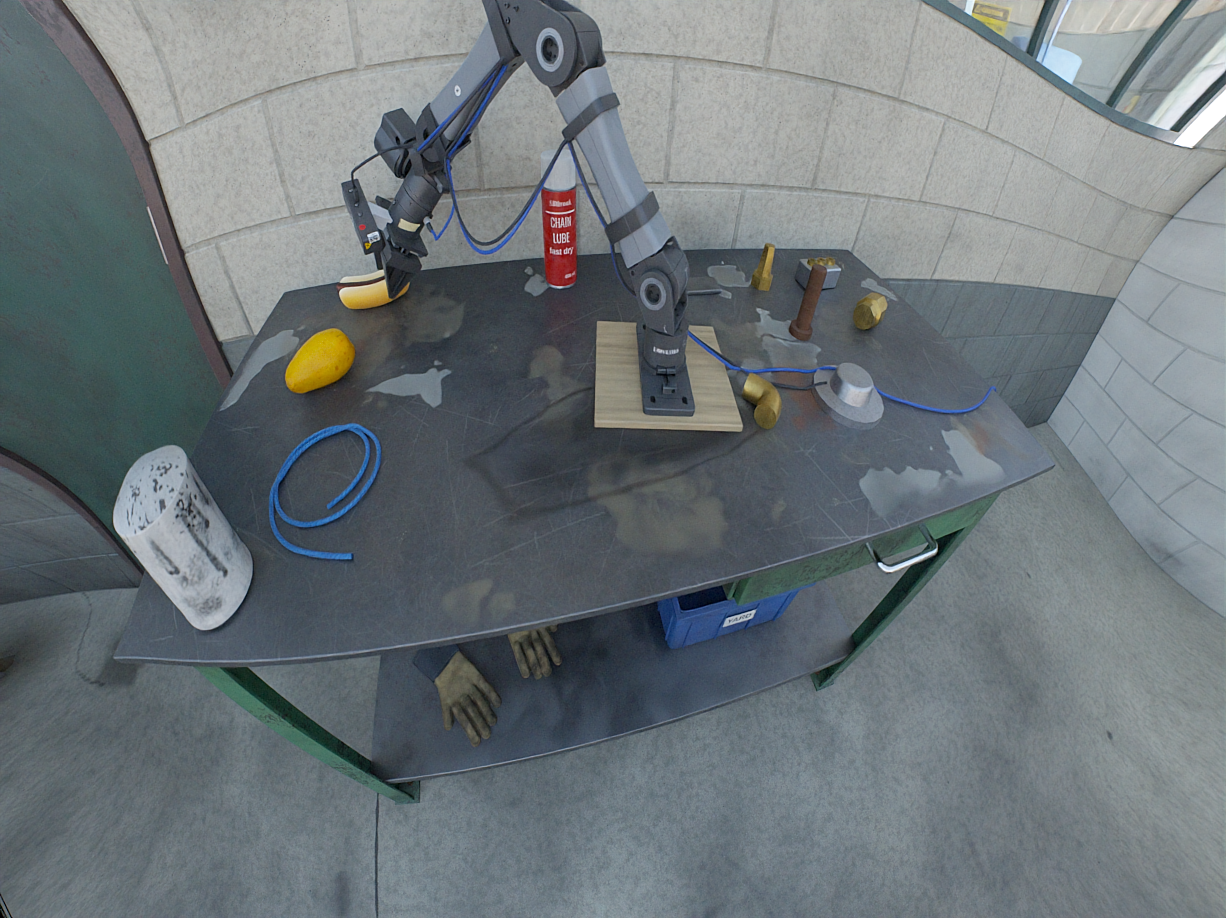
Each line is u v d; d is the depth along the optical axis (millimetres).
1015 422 608
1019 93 813
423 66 610
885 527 461
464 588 391
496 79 440
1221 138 1042
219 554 321
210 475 447
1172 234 1261
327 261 749
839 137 840
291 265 730
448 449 504
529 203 480
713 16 659
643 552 429
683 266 526
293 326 668
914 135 863
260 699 457
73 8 383
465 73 463
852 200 942
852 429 568
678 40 675
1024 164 955
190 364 762
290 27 502
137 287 614
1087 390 1777
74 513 852
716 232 922
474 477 479
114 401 720
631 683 981
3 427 659
